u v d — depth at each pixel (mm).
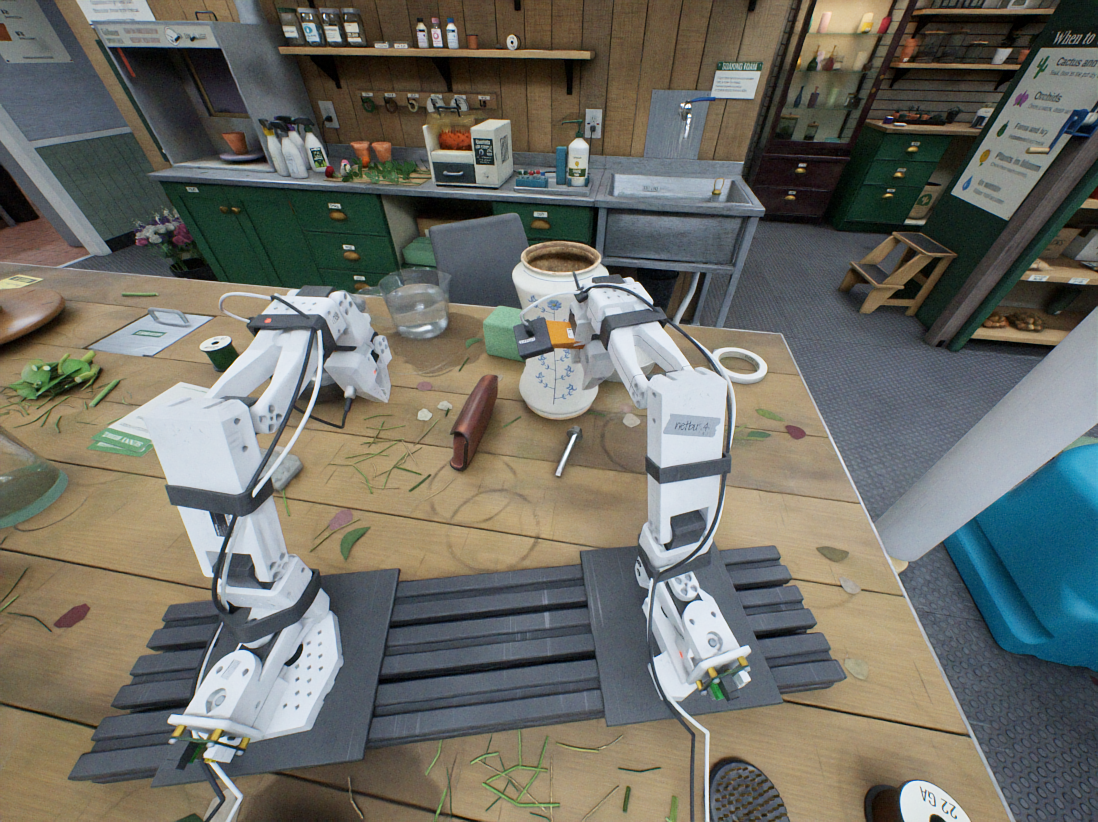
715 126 1979
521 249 1605
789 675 367
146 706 355
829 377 2238
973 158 2434
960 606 1320
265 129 1858
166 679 366
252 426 272
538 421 672
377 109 2173
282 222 2081
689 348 841
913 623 440
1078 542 1064
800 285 3110
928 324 2633
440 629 393
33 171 2980
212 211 2105
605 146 2111
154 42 1731
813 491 571
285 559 311
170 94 2032
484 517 534
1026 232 2012
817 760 355
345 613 398
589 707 348
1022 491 1233
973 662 1199
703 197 2087
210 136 2234
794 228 4103
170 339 849
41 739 360
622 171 2126
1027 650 1184
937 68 3560
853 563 491
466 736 365
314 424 662
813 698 389
